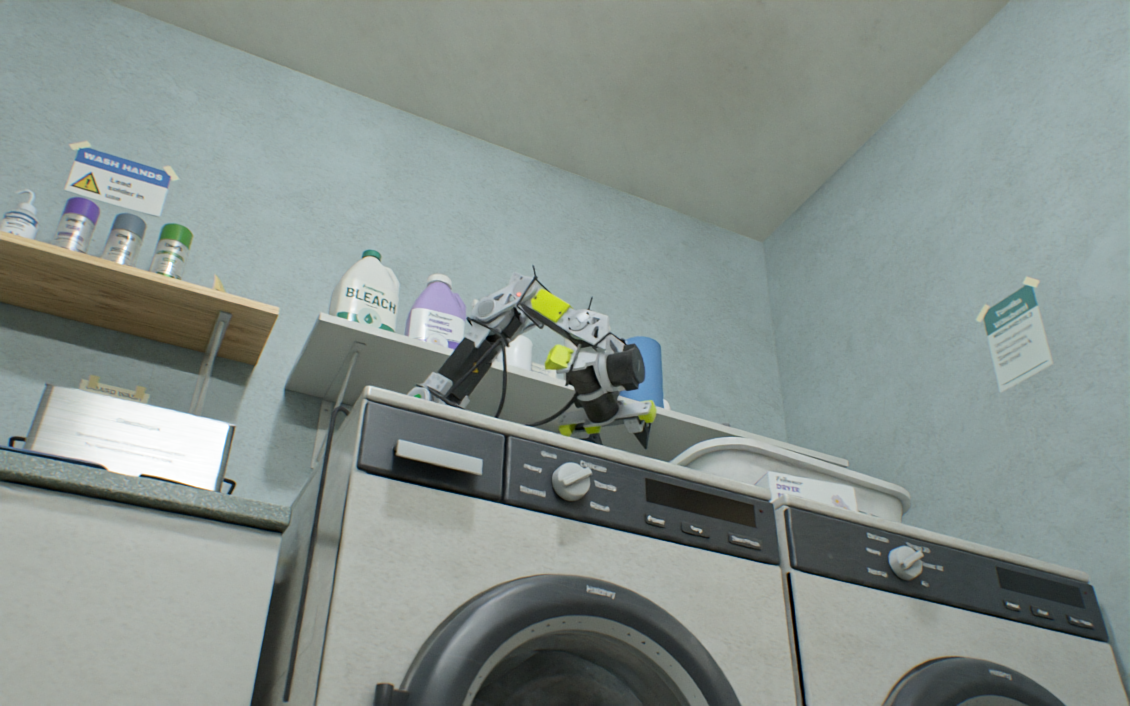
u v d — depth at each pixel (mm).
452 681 1190
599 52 2708
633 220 3106
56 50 2454
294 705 1265
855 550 1653
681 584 1466
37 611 1336
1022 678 1625
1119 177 2123
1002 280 2338
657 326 2923
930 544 1741
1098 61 2258
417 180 2779
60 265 1980
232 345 2203
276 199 2529
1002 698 1590
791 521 1621
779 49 2694
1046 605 1797
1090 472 2000
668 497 1530
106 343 2142
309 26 2653
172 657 1380
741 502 1592
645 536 1487
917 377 2508
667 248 3114
